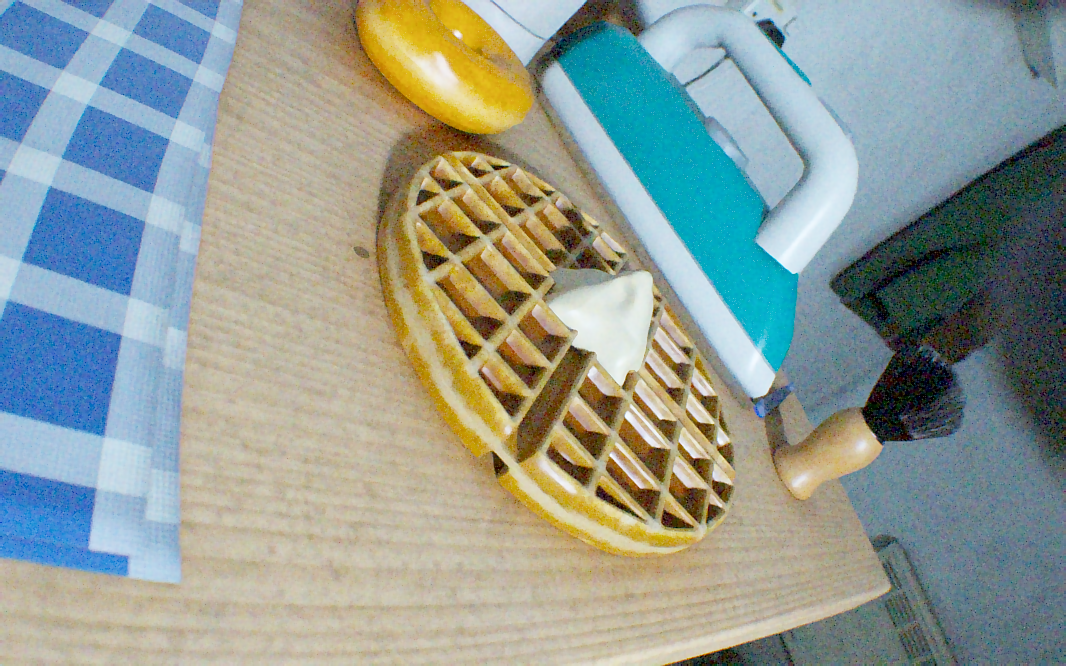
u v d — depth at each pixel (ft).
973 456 4.931
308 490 0.434
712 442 0.852
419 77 0.871
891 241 3.896
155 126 0.502
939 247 3.571
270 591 0.368
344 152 0.725
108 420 0.340
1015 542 4.495
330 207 0.645
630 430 0.740
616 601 0.601
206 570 0.345
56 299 0.353
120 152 0.457
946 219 3.578
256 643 0.340
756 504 0.983
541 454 0.561
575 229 0.943
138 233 0.431
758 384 1.178
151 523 0.332
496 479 0.586
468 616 0.467
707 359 1.212
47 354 0.330
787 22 2.276
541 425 0.618
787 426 1.350
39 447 0.299
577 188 1.254
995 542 4.610
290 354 0.495
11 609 0.251
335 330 0.549
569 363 0.741
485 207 0.775
